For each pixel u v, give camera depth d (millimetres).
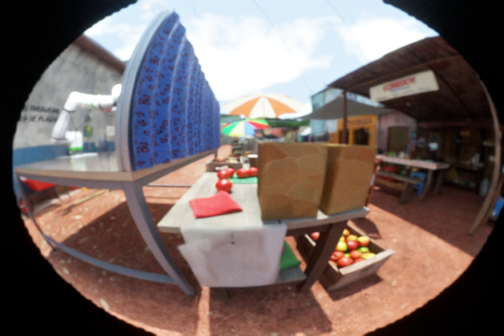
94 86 1719
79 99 527
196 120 747
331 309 339
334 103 3135
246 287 432
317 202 318
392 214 1292
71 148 682
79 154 748
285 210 323
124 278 426
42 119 772
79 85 1319
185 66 462
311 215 324
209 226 281
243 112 4919
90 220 917
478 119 1136
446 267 291
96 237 711
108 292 250
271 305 416
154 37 204
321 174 303
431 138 2682
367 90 2306
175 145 530
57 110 1052
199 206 366
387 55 1050
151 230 341
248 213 351
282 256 595
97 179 272
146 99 293
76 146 717
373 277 513
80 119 1685
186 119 585
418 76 991
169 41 281
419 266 455
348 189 339
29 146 601
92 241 643
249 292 512
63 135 557
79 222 816
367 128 5407
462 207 985
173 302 362
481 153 1241
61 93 978
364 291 419
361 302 339
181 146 562
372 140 5224
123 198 1610
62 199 1123
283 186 309
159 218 1257
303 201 320
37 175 216
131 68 228
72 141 671
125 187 298
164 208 1500
